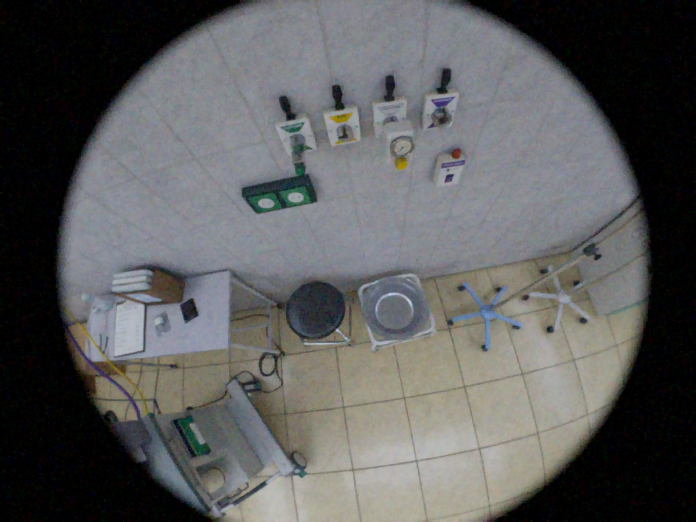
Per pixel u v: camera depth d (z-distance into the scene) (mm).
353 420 1684
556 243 1715
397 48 482
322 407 1736
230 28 393
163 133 568
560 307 1704
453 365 1749
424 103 602
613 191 1125
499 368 1703
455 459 1519
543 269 1885
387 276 1821
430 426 1617
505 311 1846
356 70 518
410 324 1625
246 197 796
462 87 581
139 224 867
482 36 461
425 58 508
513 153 822
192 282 1315
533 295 1763
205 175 725
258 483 1573
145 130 547
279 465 1436
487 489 1418
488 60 516
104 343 1235
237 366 1905
